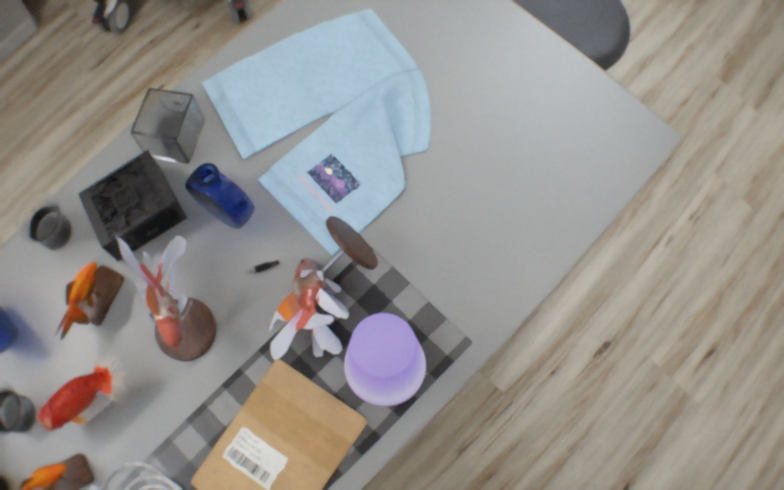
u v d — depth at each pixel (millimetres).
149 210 915
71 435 853
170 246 830
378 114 983
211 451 846
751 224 1875
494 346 901
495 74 1047
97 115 2001
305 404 869
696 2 2168
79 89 2038
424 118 1014
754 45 2110
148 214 903
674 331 1766
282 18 1086
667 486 1620
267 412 865
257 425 859
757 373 1719
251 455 844
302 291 886
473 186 980
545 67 1053
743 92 2038
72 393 789
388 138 978
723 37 2117
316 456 845
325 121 1017
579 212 967
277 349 856
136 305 919
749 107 2018
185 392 878
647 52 2082
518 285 930
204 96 1035
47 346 896
